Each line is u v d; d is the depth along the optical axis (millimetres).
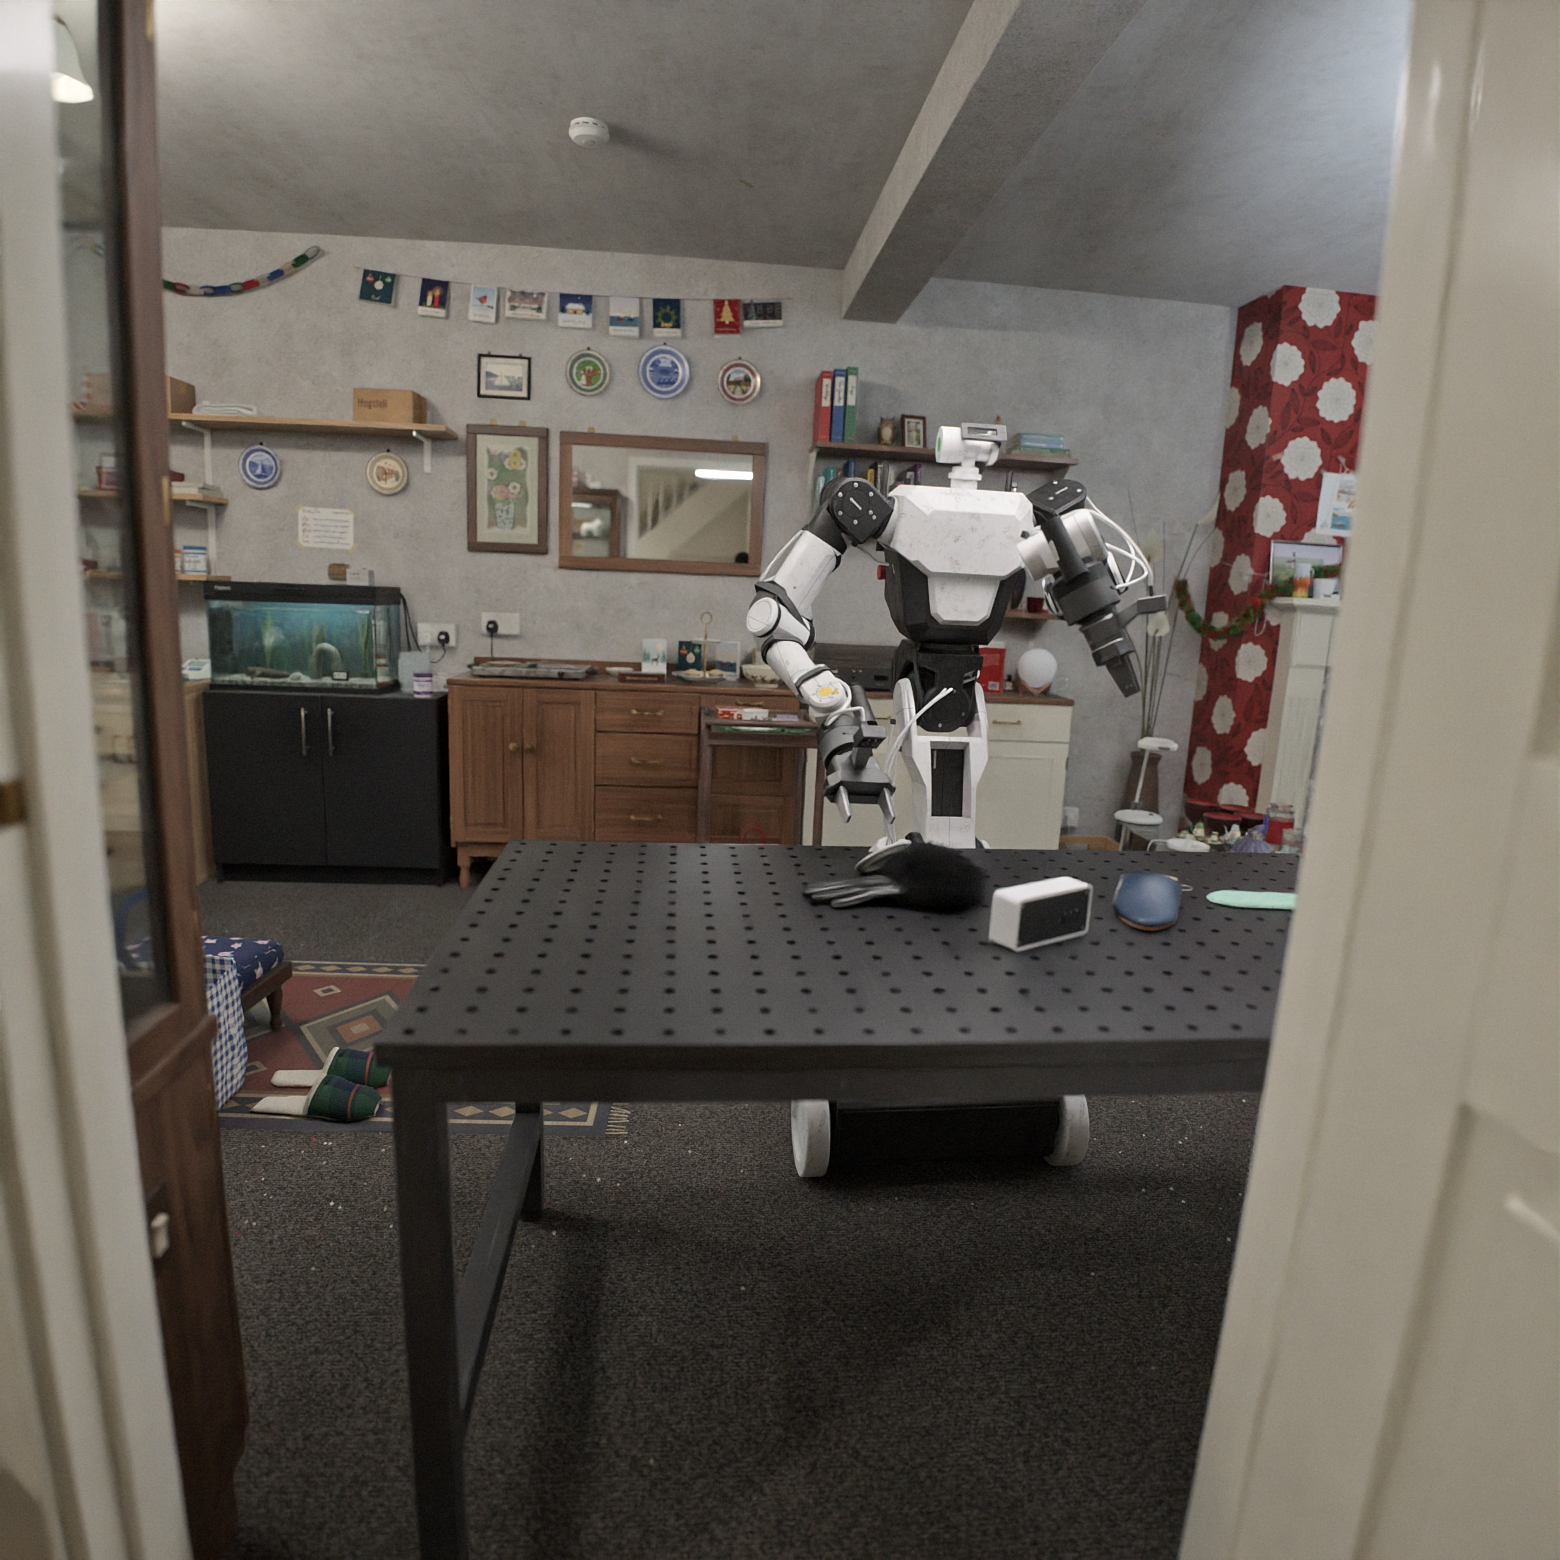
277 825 3551
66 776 612
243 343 3586
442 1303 992
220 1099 2045
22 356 552
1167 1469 1294
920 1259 1715
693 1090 974
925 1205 1873
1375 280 3471
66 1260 634
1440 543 569
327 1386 1366
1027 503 1874
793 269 3722
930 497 1834
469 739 3522
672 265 3678
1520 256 509
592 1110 2151
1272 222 3026
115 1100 693
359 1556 1119
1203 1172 2018
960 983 1136
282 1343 1439
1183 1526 1208
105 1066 681
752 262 3701
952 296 3797
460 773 3541
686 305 3712
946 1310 1590
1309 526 3786
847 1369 1455
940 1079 1001
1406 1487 578
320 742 3508
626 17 2098
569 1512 1196
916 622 1922
